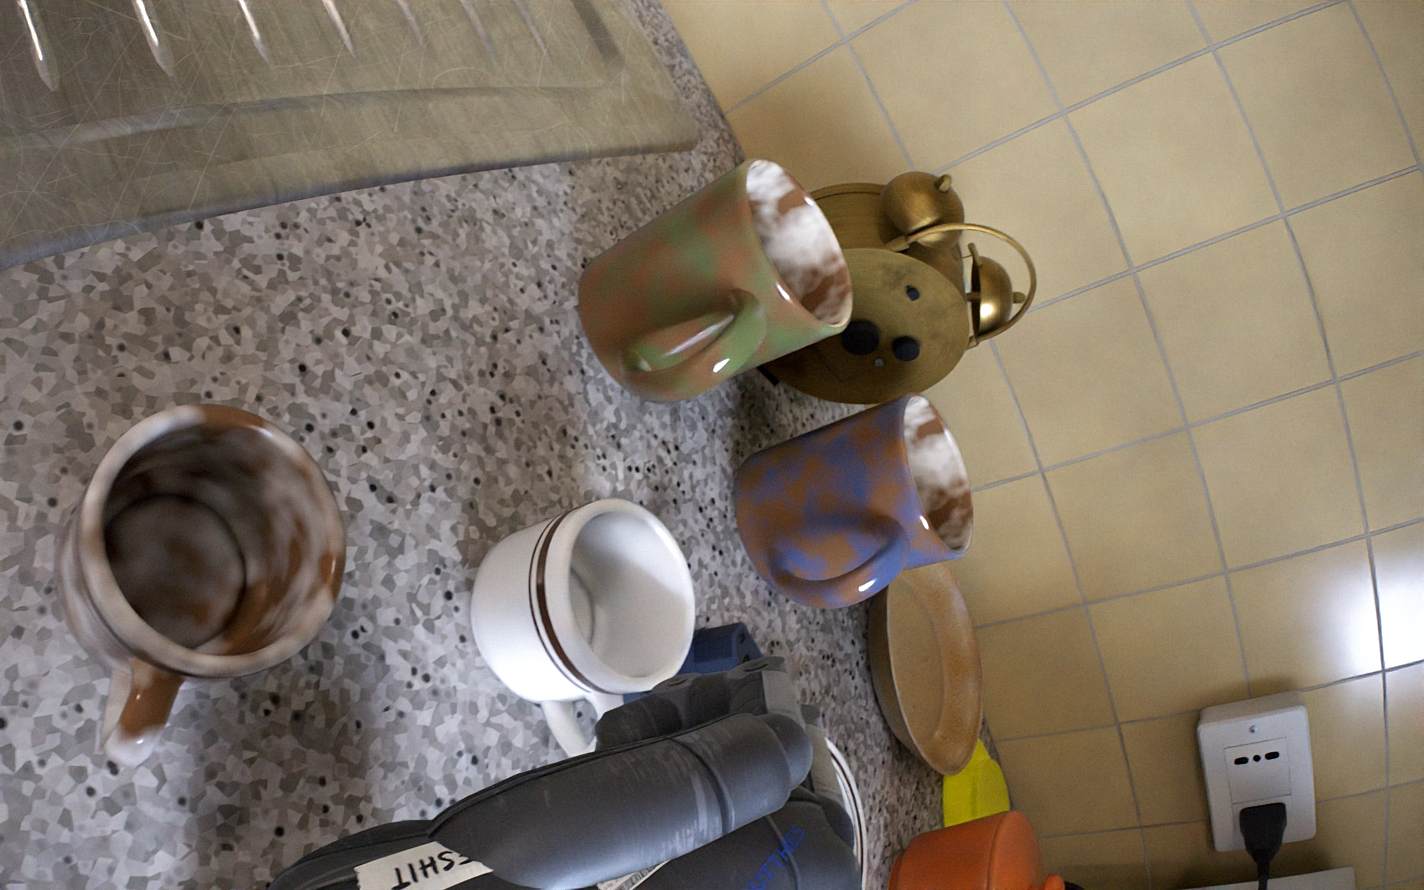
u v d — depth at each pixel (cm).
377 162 29.7
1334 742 41.7
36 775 17.8
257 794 21.8
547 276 35.5
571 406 34.5
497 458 31.0
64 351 20.6
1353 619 38.8
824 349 43.6
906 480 33.9
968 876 38.8
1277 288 35.9
